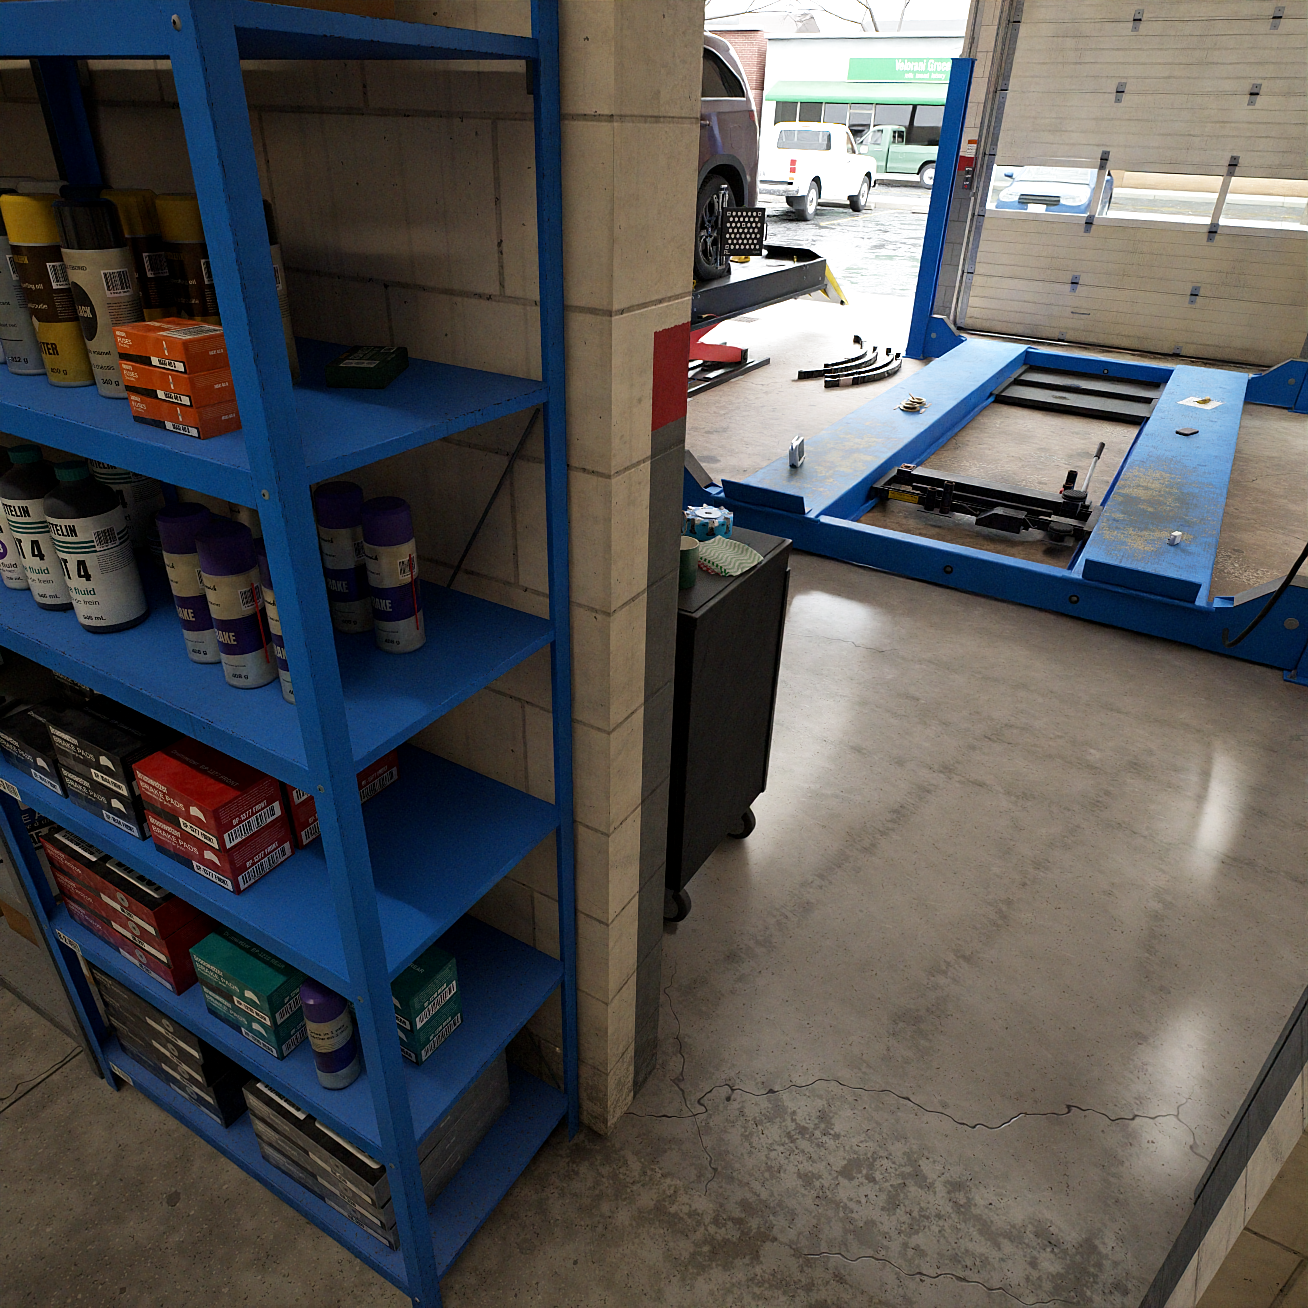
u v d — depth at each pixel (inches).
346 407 41.55
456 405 42.31
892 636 152.68
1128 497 189.97
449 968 59.13
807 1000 88.95
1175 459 212.96
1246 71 305.07
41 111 59.16
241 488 34.65
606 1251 68.83
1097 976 92.42
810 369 316.17
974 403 269.69
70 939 67.94
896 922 97.95
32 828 74.57
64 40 29.57
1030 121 340.87
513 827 58.04
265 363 31.63
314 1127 63.29
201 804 49.68
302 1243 68.75
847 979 91.26
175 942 61.88
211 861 52.14
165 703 44.95
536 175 42.51
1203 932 97.89
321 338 54.87
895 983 90.99
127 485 57.18
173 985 63.10
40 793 59.66
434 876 54.14
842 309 419.53
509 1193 72.33
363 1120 56.15
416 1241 58.20
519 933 70.46
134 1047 74.08
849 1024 86.71
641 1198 72.27
